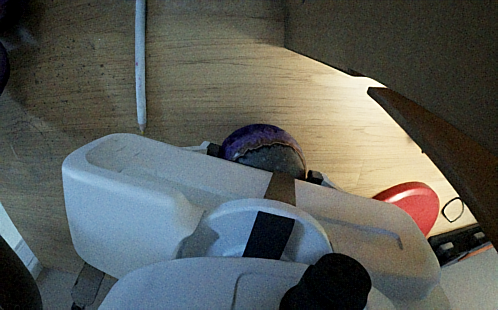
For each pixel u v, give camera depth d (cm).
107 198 7.6
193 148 16.7
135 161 11.3
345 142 23.8
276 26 18.4
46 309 28.4
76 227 8.5
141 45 18.0
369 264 8.0
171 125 22.5
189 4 17.4
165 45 18.9
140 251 8.2
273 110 22.0
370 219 11.3
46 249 32.6
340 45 8.6
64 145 23.1
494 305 24.3
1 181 25.5
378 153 24.6
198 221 8.4
